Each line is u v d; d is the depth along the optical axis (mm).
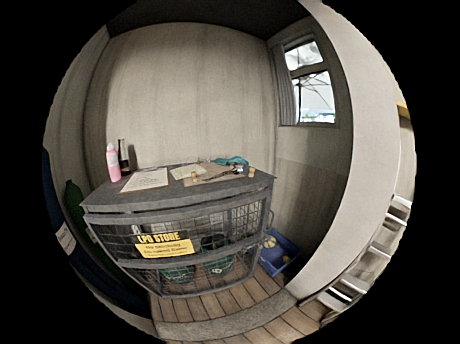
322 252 333
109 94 403
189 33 488
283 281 567
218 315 309
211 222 950
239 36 645
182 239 335
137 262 273
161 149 676
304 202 791
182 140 722
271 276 637
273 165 1093
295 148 842
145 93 539
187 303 387
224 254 424
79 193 229
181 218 312
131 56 373
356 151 234
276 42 650
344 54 122
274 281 591
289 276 600
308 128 700
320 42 302
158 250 304
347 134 432
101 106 394
